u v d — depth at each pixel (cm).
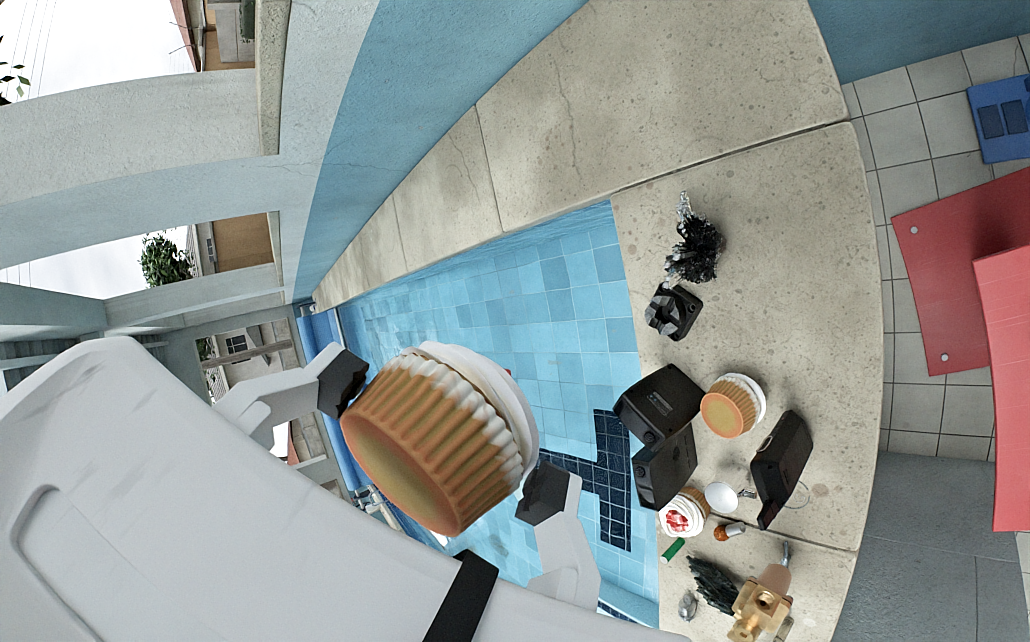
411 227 101.7
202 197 68.6
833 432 27.5
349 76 46.2
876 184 66.7
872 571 43.8
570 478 11.4
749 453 35.8
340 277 217.8
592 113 43.7
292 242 141.1
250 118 59.5
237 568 5.1
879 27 39.1
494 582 7.2
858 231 23.2
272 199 86.3
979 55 35.4
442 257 89.9
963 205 48.9
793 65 23.5
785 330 30.7
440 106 63.6
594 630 7.0
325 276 279.2
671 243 39.6
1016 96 30.7
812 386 29.0
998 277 18.8
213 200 72.7
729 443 37.8
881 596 38.0
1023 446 16.7
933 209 55.4
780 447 25.9
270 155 62.1
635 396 36.9
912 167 57.8
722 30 27.4
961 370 54.3
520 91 53.3
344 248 188.4
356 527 6.9
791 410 30.5
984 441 49.1
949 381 57.7
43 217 41.7
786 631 29.8
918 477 58.2
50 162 36.4
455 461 9.5
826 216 25.3
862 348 24.6
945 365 57.9
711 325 37.6
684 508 40.0
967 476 48.6
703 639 43.8
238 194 75.1
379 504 358.5
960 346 54.2
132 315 205.7
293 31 33.1
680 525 40.5
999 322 19.1
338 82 46.9
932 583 33.6
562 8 40.5
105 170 43.4
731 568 38.9
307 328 387.5
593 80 42.0
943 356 57.7
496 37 45.3
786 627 30.3
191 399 7.0
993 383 19.9
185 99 51.5
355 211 122.7
